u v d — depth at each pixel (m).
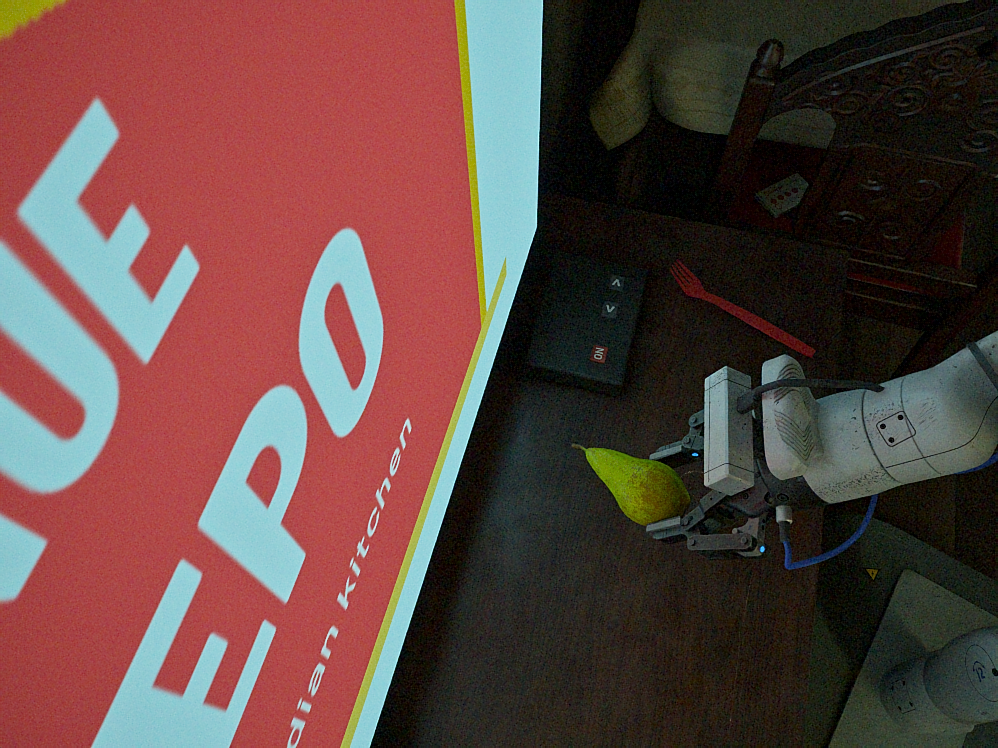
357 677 0.554
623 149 2.077
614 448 0.935
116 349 0.211
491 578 0.867
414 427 0.549
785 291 1.031
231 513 0.300
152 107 0.203
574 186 1.703
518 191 0.730
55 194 0.178
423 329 0.512
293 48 0.266
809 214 1.154
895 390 0.538
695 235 1.076
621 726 0.797
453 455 0.715
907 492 1.632
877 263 1.209
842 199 1.101
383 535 0.533
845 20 1.187
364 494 0.467
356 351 0.396
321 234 0.322
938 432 0.510
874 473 0.546
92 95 0.182
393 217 0.404
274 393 0.313
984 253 1.900
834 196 1.100
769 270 1.047
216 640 0.314
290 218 0.292
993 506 1.615
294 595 0.390
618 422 0.950
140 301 0.216
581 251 1.068
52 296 0.184
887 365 1.767
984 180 1.001
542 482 0.917
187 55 0.212
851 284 1.362
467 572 0.871
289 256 0.298
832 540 1.285
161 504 0.251
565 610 0.850
